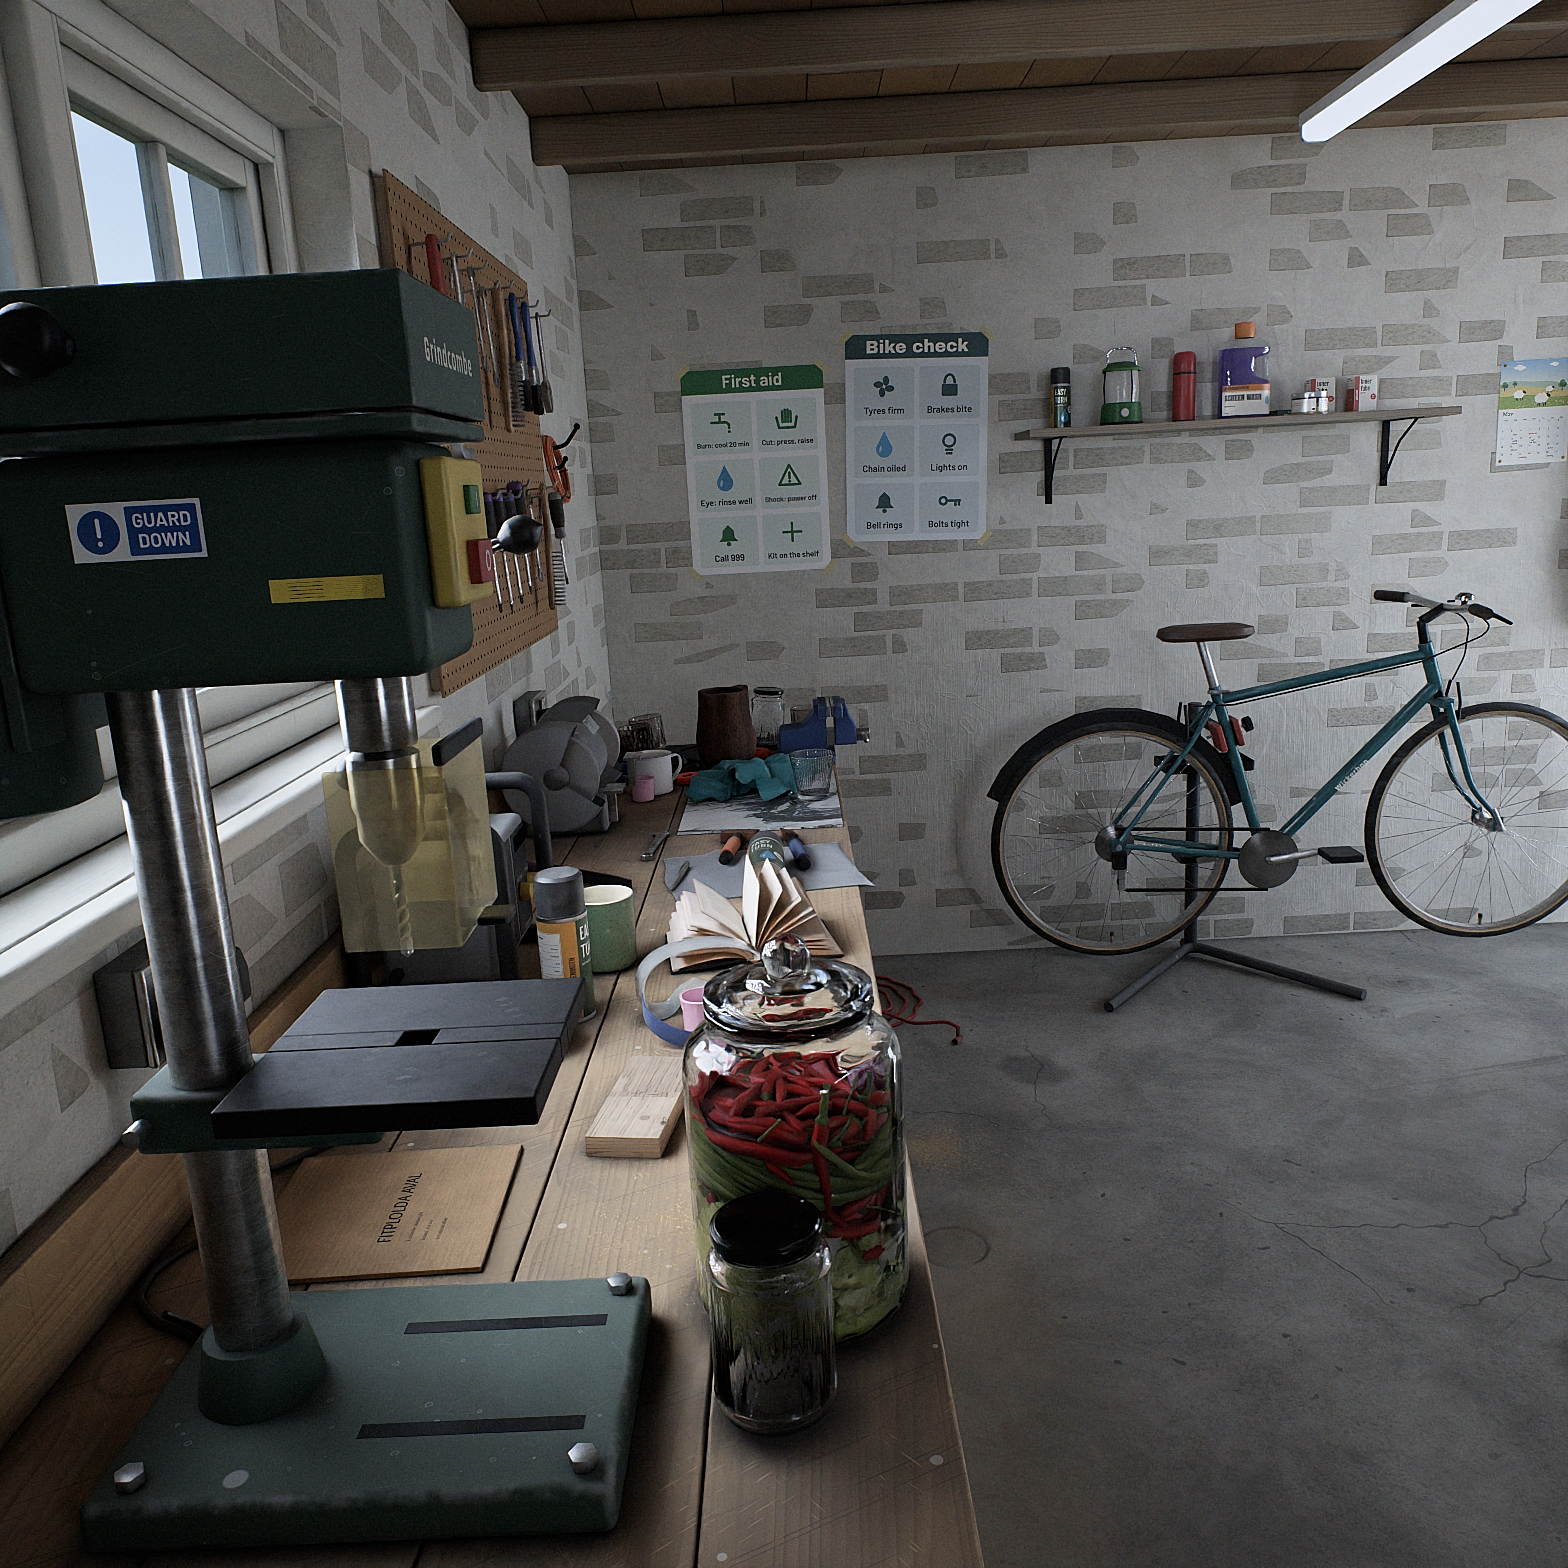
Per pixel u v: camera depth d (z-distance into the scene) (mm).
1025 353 3746
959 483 3827
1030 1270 2463
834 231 3674
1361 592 3897
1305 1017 3522
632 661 3950
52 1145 958
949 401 3775
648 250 3686
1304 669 3950
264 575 670
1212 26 2492
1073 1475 1952
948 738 4001
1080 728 3560
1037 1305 2358
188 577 671
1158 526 3855
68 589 672
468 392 739
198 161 1532
